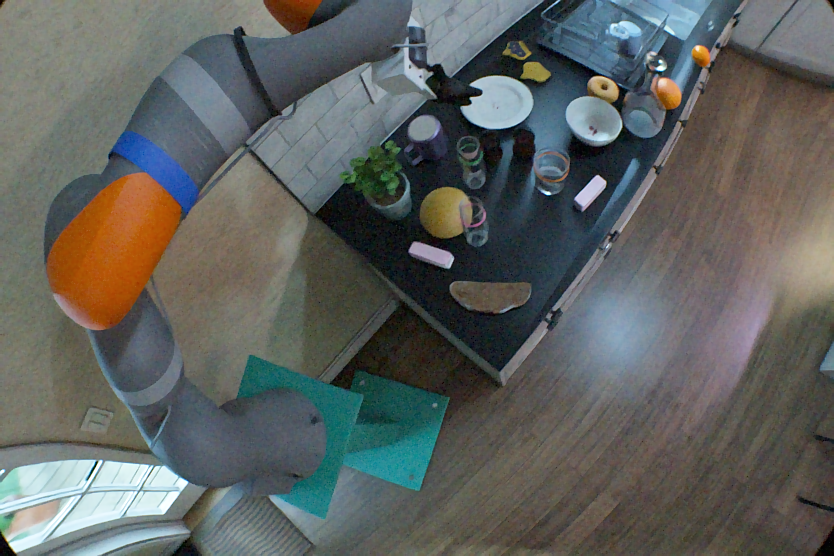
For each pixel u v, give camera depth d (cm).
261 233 103.0
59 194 31.0
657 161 143.3
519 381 174.3
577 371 169.7
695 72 100.8
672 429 149.3
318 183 106.8
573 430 162.0
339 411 94.9
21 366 56.5
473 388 177.9
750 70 191.0
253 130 40.1
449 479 167.2
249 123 38.1
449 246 101.1
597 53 101.0
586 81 107.7
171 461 53.8
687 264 170.5
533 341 151.3
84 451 81.0
